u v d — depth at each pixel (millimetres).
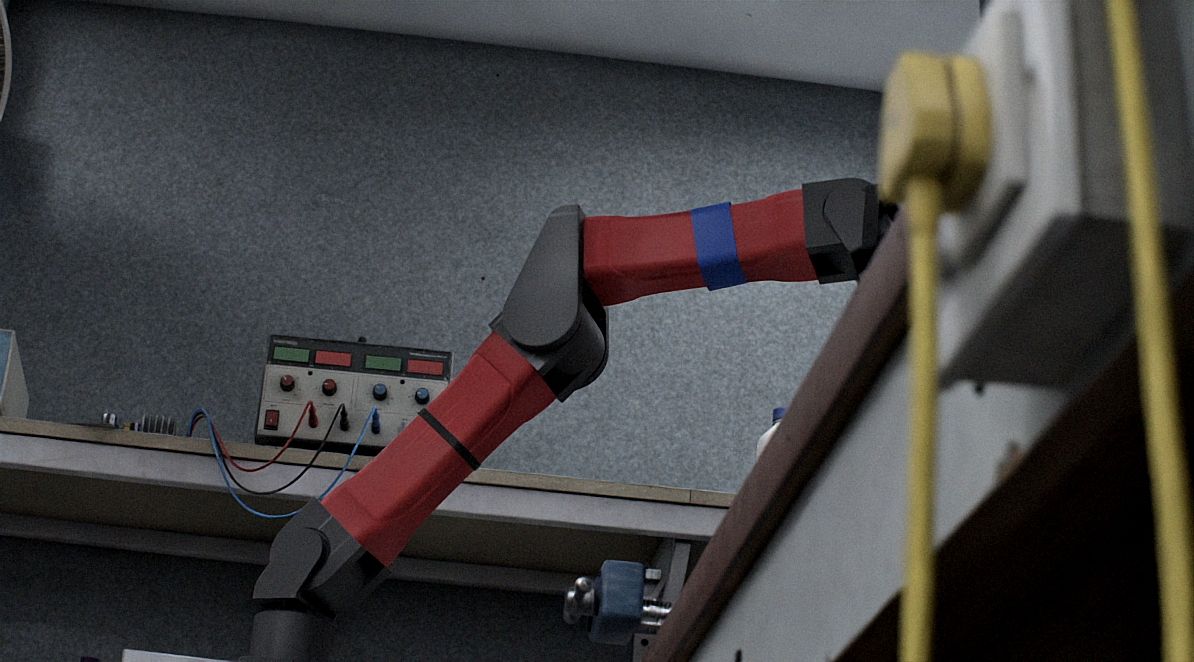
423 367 2702
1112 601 1031
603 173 3289
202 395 3041
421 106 3296
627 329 3181
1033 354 533
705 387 3159
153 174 3182
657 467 3093
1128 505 897
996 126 490
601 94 3350
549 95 3336
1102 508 902
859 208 1539
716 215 1587
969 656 1139
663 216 1601
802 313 3234
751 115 3373
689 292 3222
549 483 2655
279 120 3251
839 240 1539
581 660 2953
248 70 3281
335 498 1563
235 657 2884
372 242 3184
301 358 2688
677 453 3107
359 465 2630
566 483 2658
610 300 1628
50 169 3161
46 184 3149
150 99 3236
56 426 2594
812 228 1550
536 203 3251
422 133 3275
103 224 3134
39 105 3205
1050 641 1104
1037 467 590
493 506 2638
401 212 3212
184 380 3047
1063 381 549
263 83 3275
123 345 3057
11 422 2587
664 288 1609
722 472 3104
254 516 2833
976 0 3154
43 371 3021
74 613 2876
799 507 900
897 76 510
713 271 1578
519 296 1580
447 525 2814
